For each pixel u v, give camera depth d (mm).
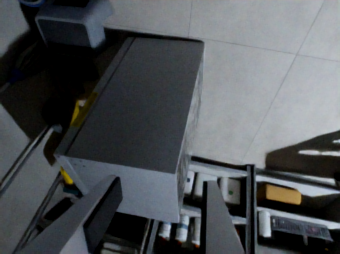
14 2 1234
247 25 1223
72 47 1274
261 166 2137
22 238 1680
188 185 2092
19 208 1587
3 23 1194
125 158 837
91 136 908
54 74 1668
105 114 982
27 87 1447
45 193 1861
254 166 2114
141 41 1352
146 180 866
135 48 1305
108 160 834
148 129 921
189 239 1887
